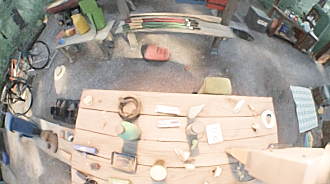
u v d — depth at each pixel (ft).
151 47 5.174
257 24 6.479
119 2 3.345
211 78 3.464
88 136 1.759
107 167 1.567
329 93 3.591
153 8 7.691
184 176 1.552
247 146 1.704
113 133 1.808
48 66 5.638
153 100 2.049
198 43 6.074
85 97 2.055
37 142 2.407
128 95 1.962
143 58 5.603
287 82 5.254
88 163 1.559
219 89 3.318
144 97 2.070
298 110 4.441
